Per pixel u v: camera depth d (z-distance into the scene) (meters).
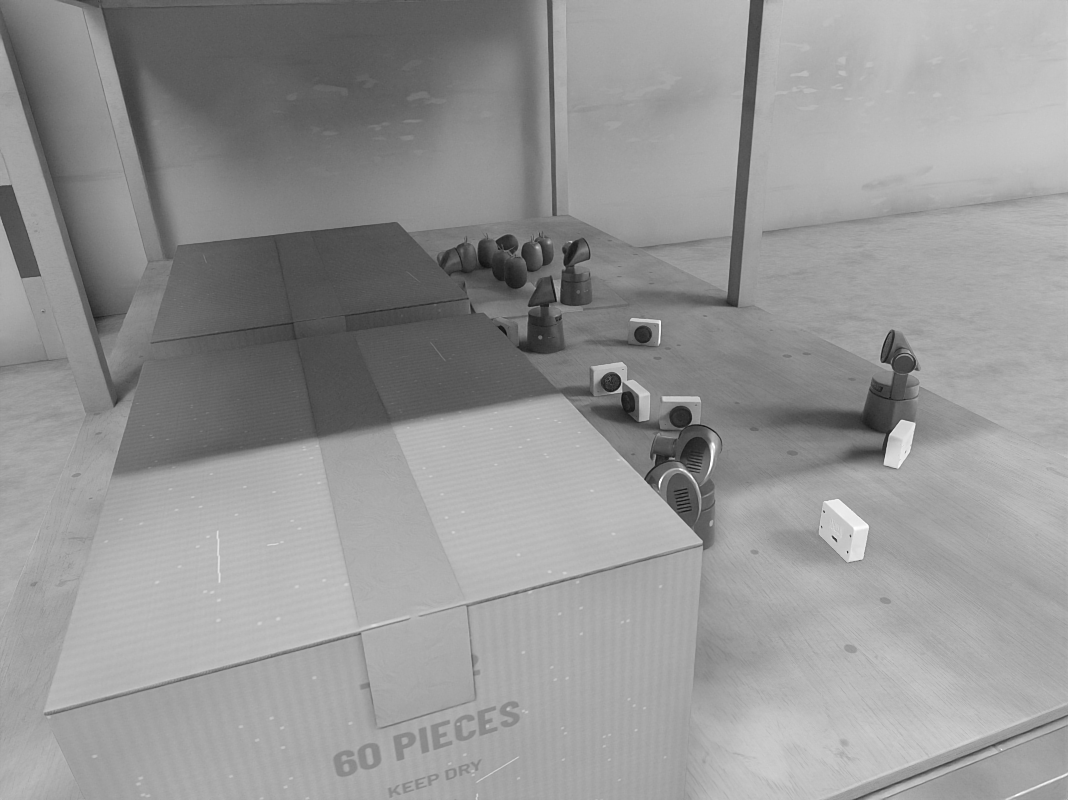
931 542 0.786
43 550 0.830
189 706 0.323
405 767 0.380
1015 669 0.628
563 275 1.497
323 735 0.354
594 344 1.326
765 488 0.890
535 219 2.262
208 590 0.365
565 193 2.284
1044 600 0.702
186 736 0.329
